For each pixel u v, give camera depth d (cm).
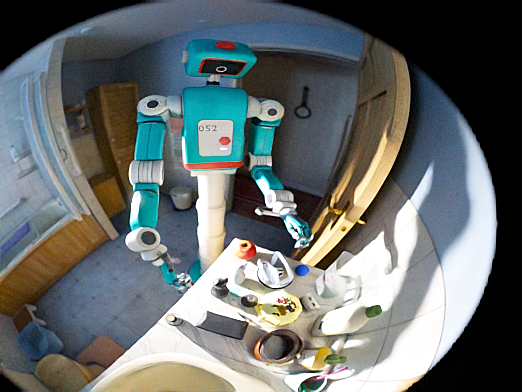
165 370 32.3
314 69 94.8
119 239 165.8
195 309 40.9
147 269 139.0
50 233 101.2
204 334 34.9
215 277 49.2
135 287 124.0
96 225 144.4
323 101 129.8
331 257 80.7
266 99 33.6
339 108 125.6
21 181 96.3
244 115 35.1
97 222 147.4
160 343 32.0
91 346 73.9
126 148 161.7
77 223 124.5
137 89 118.2
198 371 32.8
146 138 34.9
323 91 117.7
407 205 28.4
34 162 100.8
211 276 49.5
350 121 130.8
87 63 60.7
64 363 32.9
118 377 20.2
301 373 20.6
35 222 123.3
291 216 38.3
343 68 70.7
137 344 30.9
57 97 47.7
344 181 66.9
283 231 176.6
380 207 46.3
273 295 38.3
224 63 20.8
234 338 32.0
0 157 60.4
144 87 115.8
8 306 58.8
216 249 86.7
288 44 37.6
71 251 127.1
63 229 112.5
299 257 100.7
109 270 135.1
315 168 209.7
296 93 139.0
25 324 58.6
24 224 104.3
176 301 116.6
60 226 108.4
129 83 105.0
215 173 52.6
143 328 96.1
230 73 25.4
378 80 14.9
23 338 43.7
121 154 160.9
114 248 155.9
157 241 35.5
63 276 122.7
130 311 106.3
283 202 41.3
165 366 33.1
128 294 118.2
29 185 107.1
